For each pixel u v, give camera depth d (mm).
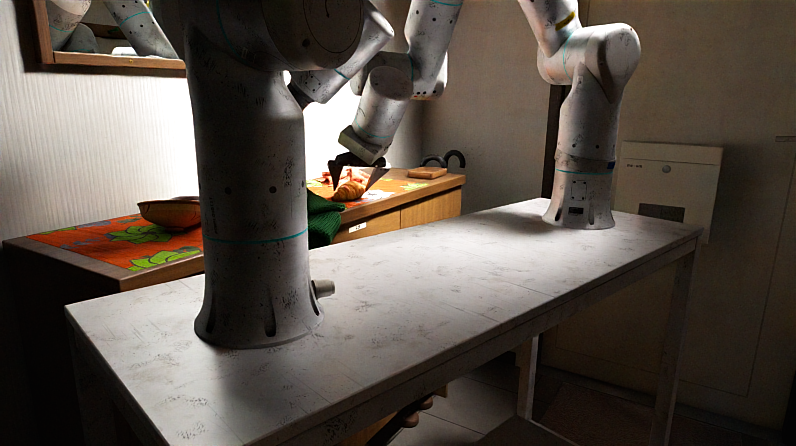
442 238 1043
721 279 1784
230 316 594
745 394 1817
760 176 1666
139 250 885
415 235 1062
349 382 525
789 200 1640
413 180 1627
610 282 879
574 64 1093
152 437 468
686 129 1747
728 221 1738
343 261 894
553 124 1914
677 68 1725
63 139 1008
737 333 1792
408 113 2093
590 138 1096
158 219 946
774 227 1675
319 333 629
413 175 1664
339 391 509
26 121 950
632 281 945
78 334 658
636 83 1797
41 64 957
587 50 1054
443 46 1118
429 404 1885
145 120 1145
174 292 747
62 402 946
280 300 604
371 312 691
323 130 1661
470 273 845
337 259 904
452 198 1715
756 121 1643
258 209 570
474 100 2059
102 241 933
